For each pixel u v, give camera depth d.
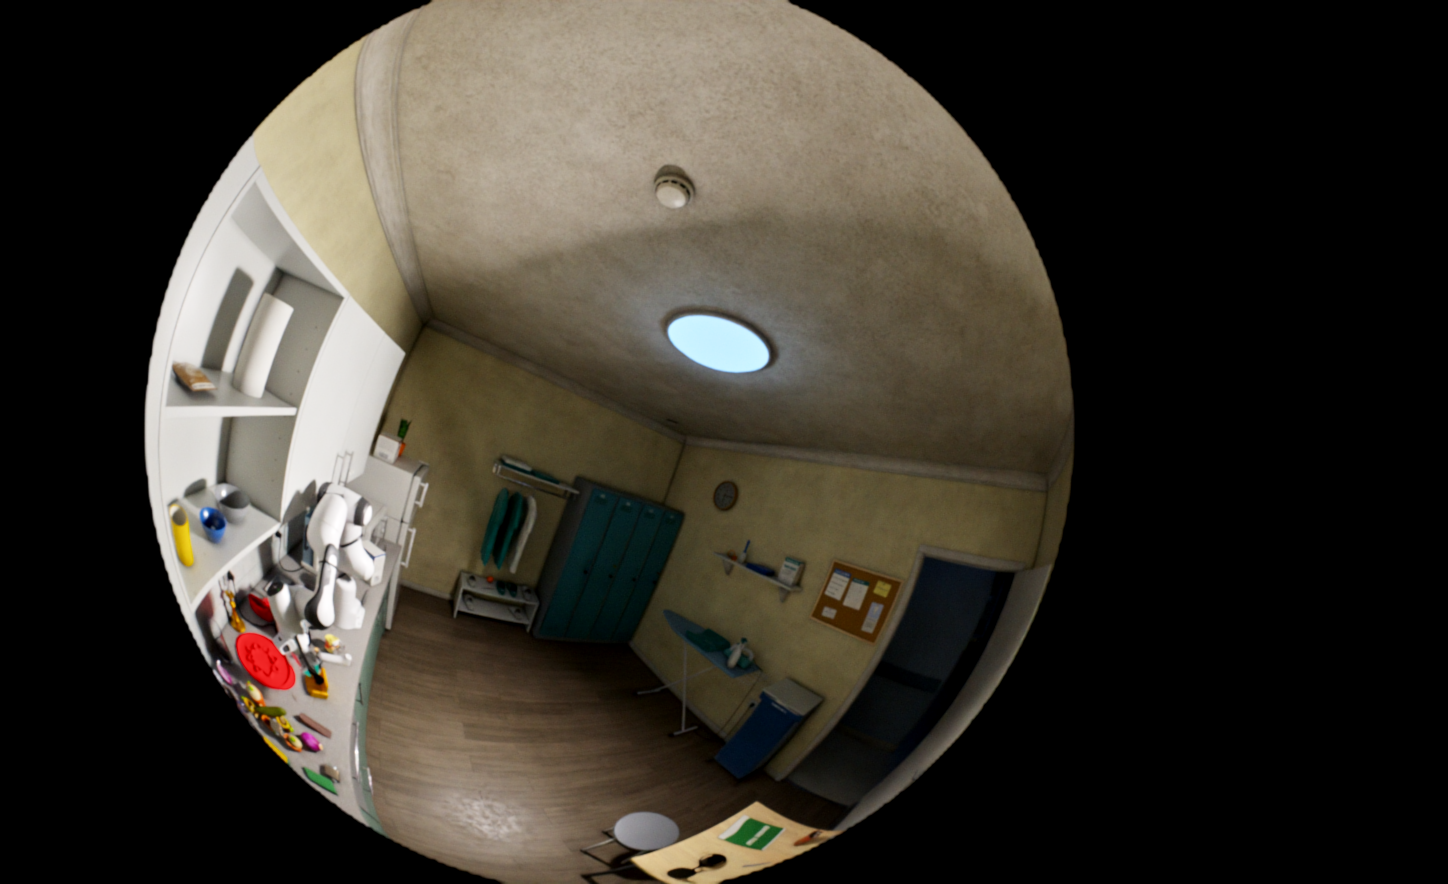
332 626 0.727
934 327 0.534
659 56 0.244
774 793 0.766
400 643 1.694
